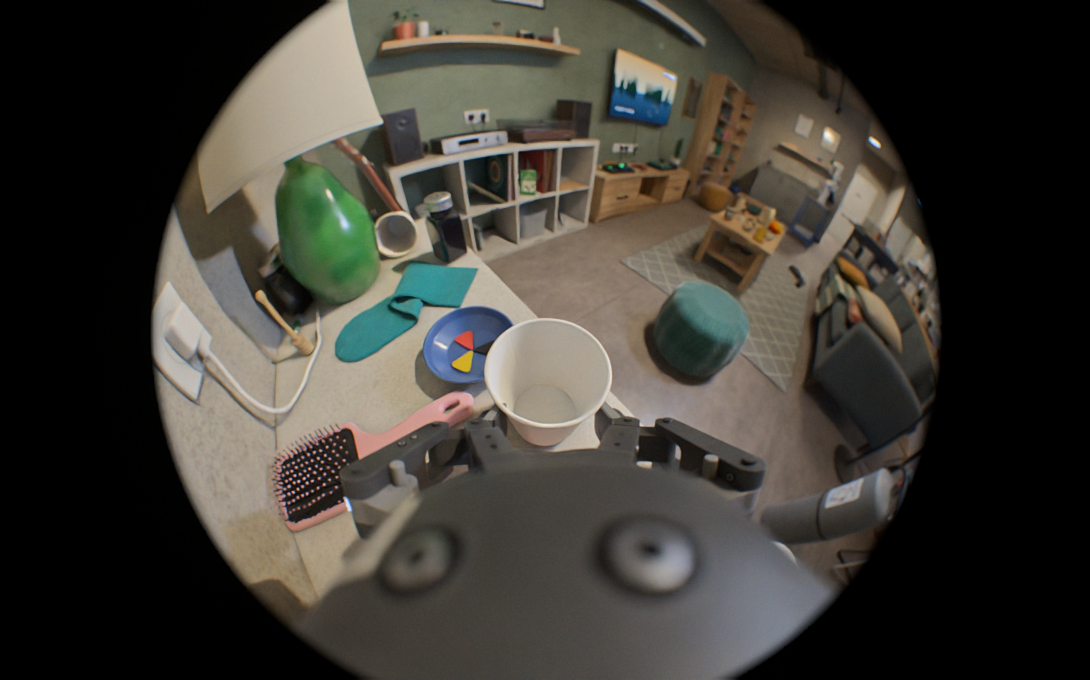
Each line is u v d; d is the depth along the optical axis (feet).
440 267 1.153
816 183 8.112
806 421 3.104
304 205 0.622
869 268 6.724
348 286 0.930
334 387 0.719
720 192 8.432
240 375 0.488
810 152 7.538
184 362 0.206
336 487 0.437
